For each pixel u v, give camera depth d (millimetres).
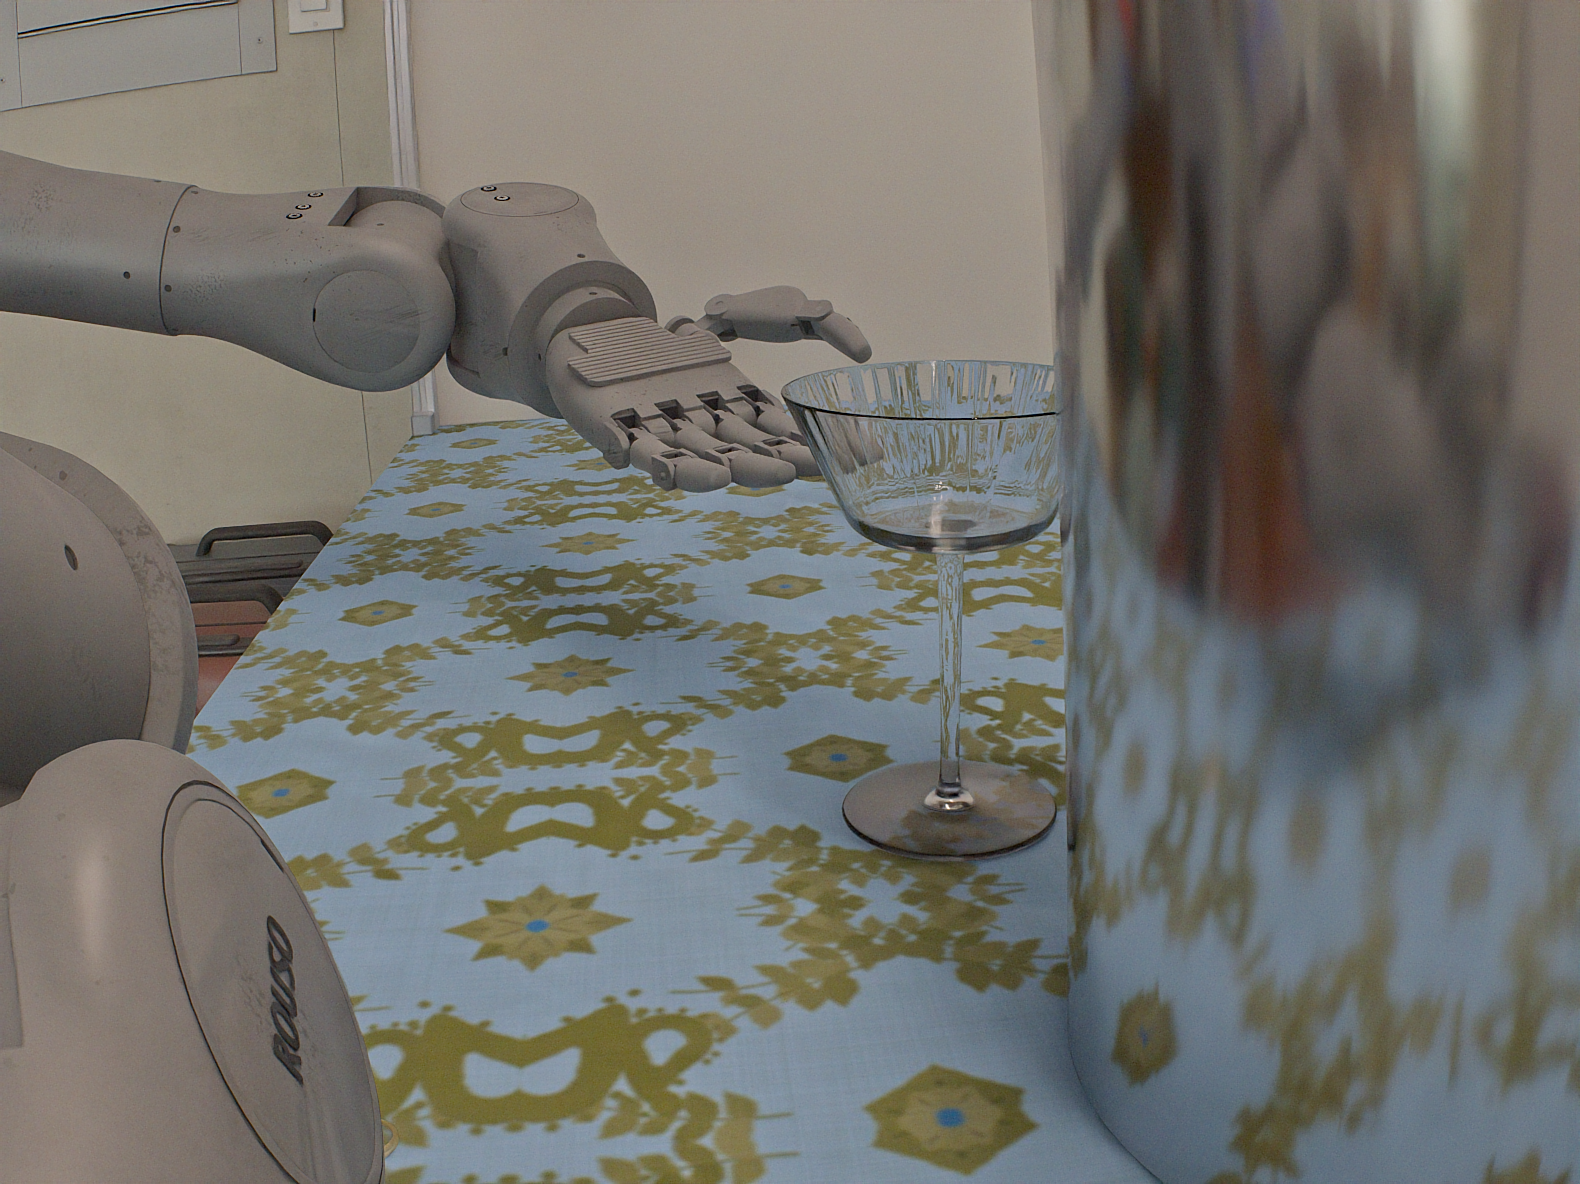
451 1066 356
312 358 662
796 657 641
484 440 1139
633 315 642
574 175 1155
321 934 197
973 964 398
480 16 1103
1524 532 205
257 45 1540
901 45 1148
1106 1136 322
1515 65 181
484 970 401
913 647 648
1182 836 271
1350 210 205
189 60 1536
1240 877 260
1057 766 522
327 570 799
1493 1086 240
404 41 1084
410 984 394
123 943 137
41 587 175
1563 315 191
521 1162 320
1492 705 217
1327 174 205
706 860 463
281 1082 156
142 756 163
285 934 180
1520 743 216
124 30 1514
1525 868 223
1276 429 227
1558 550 203
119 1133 126
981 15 1146
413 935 420
